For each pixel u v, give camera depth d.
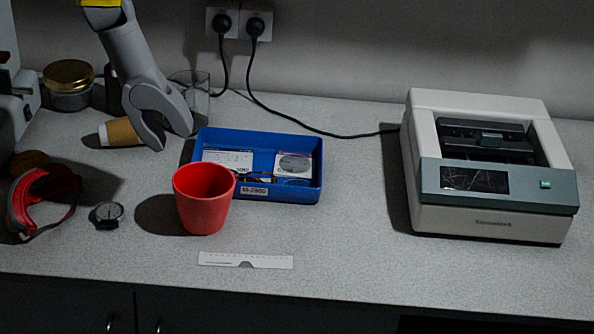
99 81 1.652
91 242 1.238
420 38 1.590
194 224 1.251
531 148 1.363
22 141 1.449
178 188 1.268
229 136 1.474
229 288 1.180
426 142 1.324
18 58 1.461
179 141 1.492
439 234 1.327
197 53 1.632
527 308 1.198
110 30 1.125
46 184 1.324
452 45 1.598
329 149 1.513
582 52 1.596
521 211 1.273
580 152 1.580
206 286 1.179
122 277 1.180
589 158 1.565
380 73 1.646
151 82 1.162
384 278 1.226
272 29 1.590
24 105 1.434
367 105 1.663
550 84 1.647
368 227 1.327
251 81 1.671
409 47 1.604
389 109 1.657
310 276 1.216
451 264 1.267
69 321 1.259
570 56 1.603
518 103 1.462
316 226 1.317
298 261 1.242
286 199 1.354
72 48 1.636
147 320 1.251
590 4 1.529
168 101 1.163
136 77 1.156
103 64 1.658
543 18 1.552
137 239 1.253
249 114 1.594
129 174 1.393
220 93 1.624
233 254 1.241
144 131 1.181
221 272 1.207
